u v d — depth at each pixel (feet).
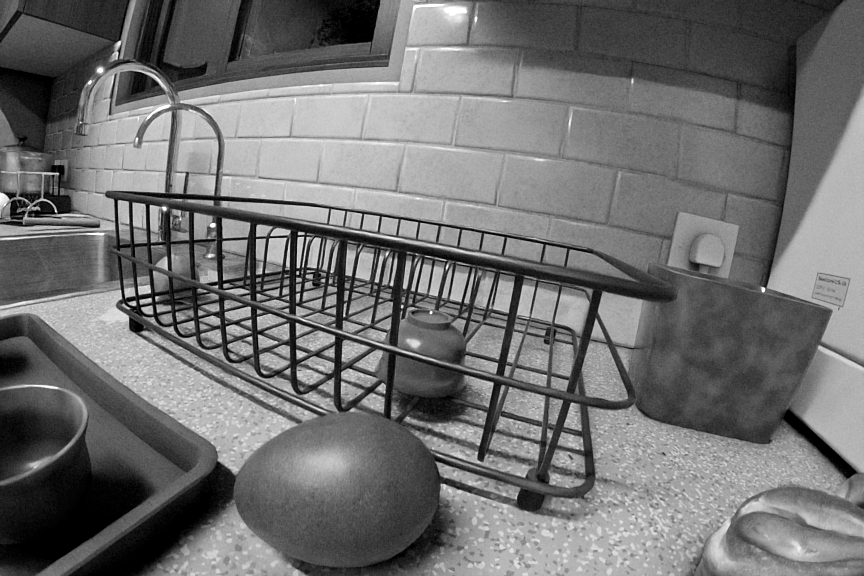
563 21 1.338
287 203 1.539
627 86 1.305
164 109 1.512
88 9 2.120
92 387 0.514
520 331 1.284
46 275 1.753
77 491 0.269
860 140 0.640
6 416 0.281
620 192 1.379
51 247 1.769
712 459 0.668
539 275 0.420
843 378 0.634
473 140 1.553
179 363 0.763
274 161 1.938
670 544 0.437
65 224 2.057
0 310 0.711
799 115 0.944
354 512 0.311
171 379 0.689
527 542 0.449
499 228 1.572
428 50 1.557
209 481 0.405
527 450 0.684
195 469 0.392
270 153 1.942
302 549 0.305
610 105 1.340
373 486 0.328
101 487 0.348
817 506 0.290
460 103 1.553
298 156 1.876
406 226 1.717
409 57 1.592
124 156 2.554
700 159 1.244
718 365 0.753
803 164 0.929
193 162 2.196
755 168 1.165
